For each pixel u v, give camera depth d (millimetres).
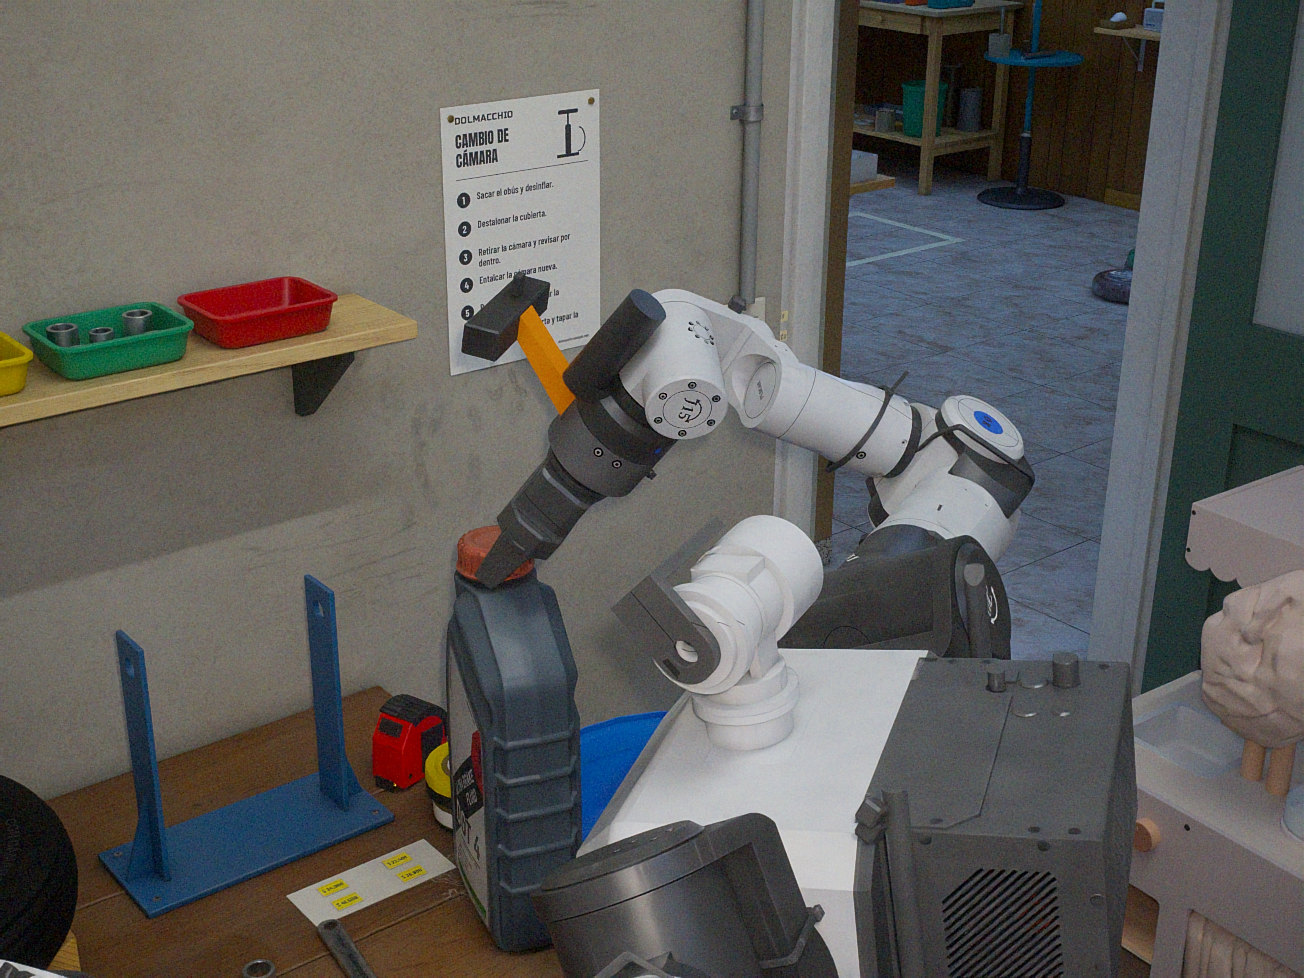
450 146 1820
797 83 2110
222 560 1798
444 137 1811
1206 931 2292
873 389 1417
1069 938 873
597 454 1371
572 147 1921
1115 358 5831
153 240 1643
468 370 1924
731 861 833
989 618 1151
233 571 1811
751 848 824
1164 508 3005
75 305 1613
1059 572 4251
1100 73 7831
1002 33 7734
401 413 1886
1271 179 2654
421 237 1833
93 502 1686
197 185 1654
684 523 2219
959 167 8619
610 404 1358
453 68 1795
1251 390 2761
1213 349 2798
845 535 4447
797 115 2123
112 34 1558
